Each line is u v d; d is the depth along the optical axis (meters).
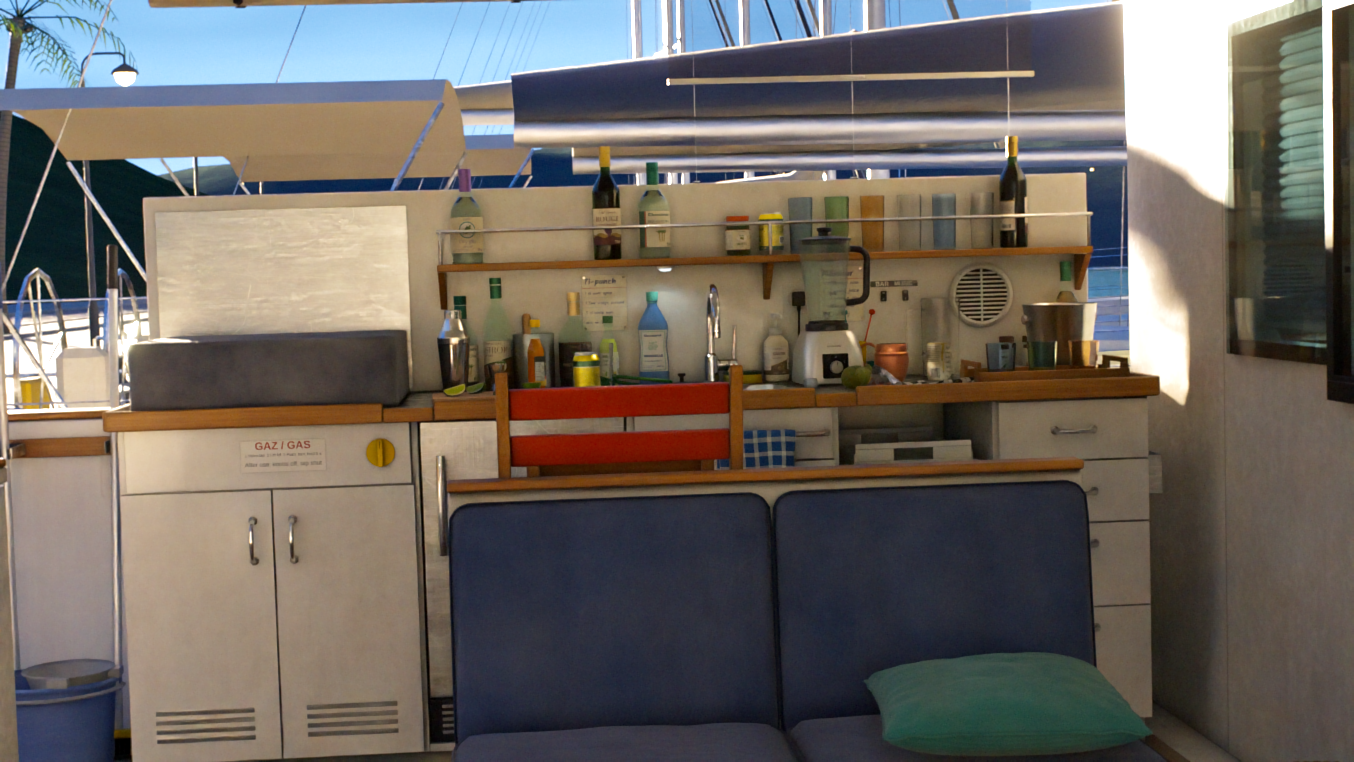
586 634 3.279
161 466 4.564
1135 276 5.350
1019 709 2.909
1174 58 4.973
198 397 4.582
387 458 4.598
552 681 3.277
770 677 3.310
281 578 4.602
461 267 5.033
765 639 3.310
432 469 4.640
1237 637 4.667
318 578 4.608
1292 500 4.301
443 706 4.679
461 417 4.596
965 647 3.324
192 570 4.584
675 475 3.342
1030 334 5.017
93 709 4.696
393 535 4.616
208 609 4.593
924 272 5.249
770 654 3.314
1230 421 4.664
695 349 5.214
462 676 3.271
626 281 5.189
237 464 4.578
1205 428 4.838
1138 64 5.262
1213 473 4.792
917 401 4.678
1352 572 3.999
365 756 4.711
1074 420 4.727
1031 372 4.737
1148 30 5.169
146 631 4.585
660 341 5.127
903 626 3.322
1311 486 4.194
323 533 4.603
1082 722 2.897
